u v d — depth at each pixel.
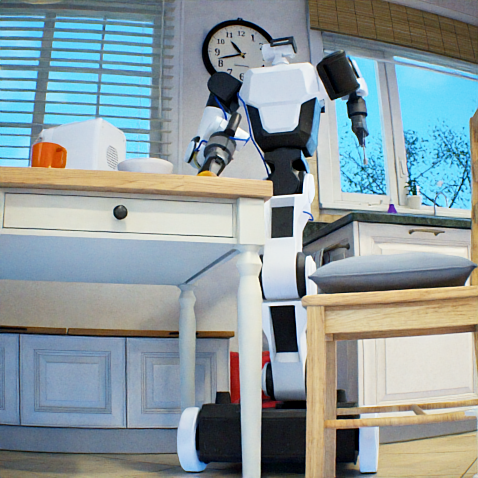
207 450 1.804
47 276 2.051
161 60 2.906
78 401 2.255
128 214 1.489
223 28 3.178
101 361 2.308
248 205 1.548
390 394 2.377
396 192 3.358
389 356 2.401
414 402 2.393
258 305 1.514
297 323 1.947
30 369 2.228
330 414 1.568
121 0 3.072
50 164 1.522
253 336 1.494
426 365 2.436
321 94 2.195
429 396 2.427
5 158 2.708
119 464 1.991
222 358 2.423
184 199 1.533
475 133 1.592
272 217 2.103
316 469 1.184
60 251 1.622
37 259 1.736
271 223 2.095
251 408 1.464
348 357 2.461
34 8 2.833
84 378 2.273
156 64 2.935
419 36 3.445
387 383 2.378
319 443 1.193
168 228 1.508
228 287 2.943
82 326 2.740
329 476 1.539
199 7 3.188
